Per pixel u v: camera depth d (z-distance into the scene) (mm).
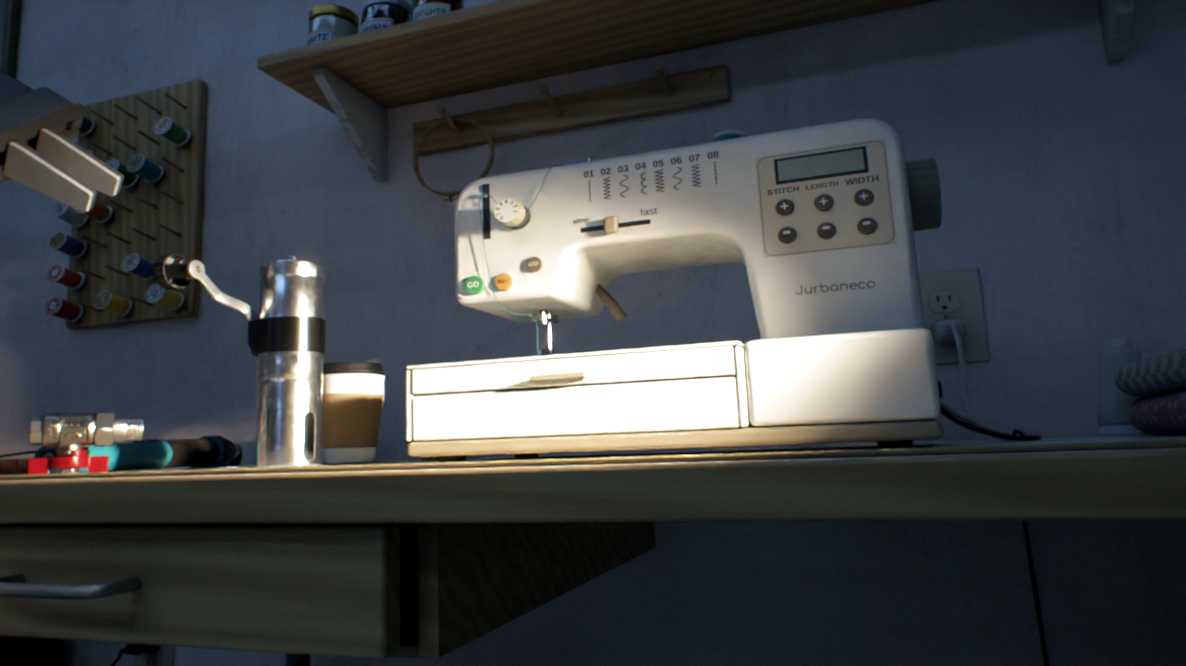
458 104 1218
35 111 562
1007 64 965
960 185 962
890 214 601
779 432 551
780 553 968
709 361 574
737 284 1035
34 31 1573
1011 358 916
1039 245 924
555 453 1084
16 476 539
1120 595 848
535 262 691
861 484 345
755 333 1018
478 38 1051
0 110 546
